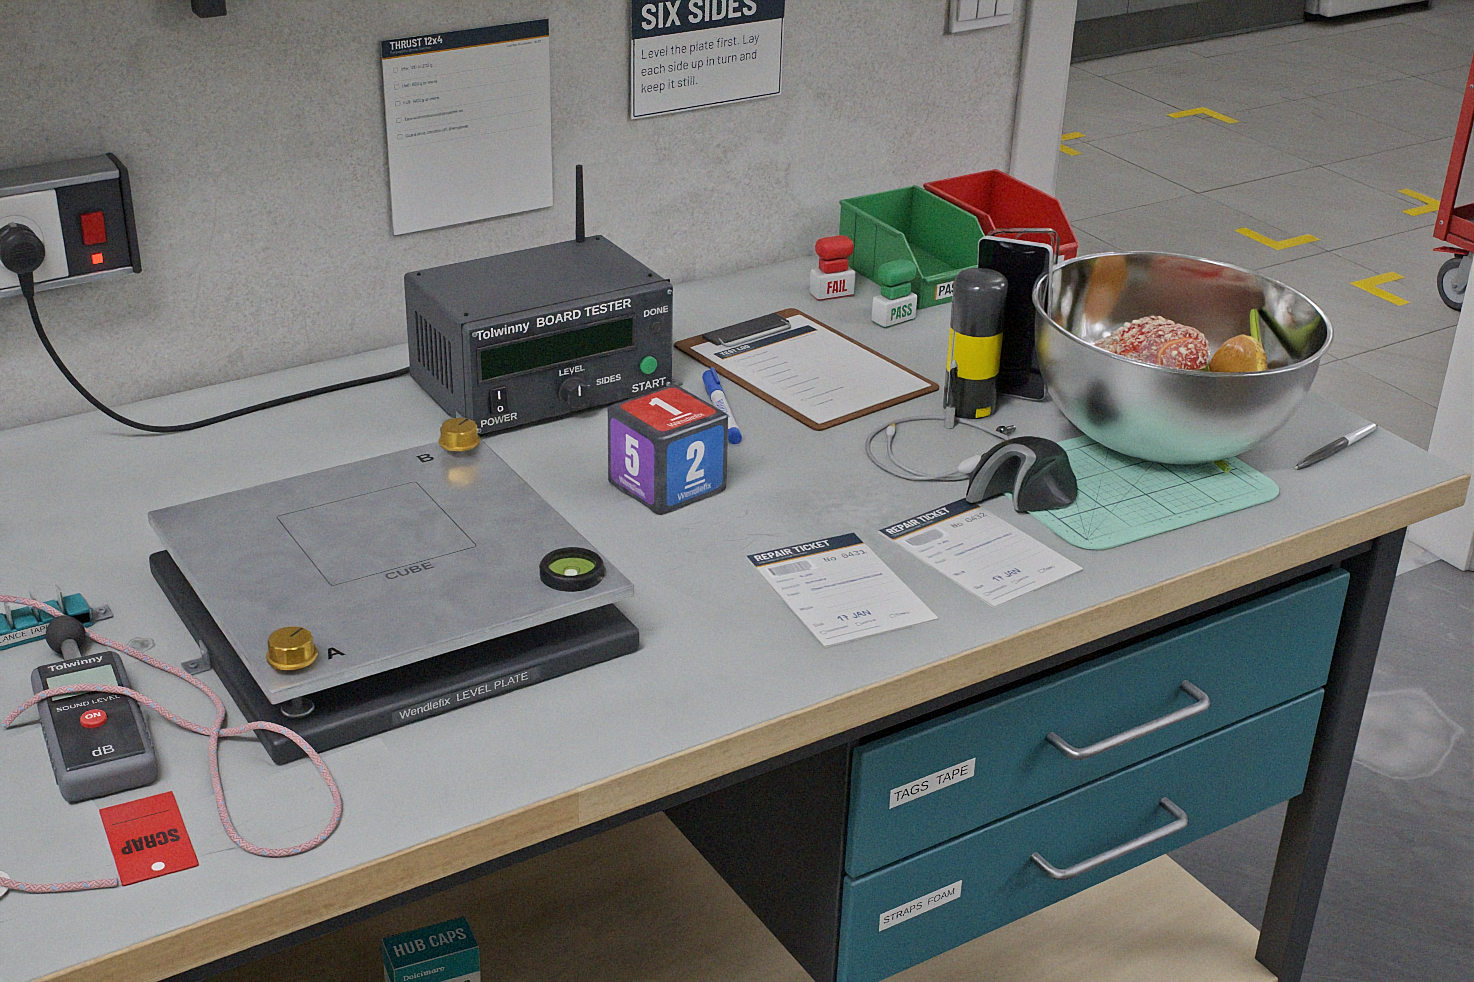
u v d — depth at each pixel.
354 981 2.051
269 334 1.891
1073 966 2.103
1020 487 1.683
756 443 1.800
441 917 2.143
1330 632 1.837
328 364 1.922
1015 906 1.753
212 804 1.312
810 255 2.212
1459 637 3.144
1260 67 5.975
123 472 1.716
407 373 1.909
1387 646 3.114
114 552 1.596
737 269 2.172
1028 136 2.308
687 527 1.659
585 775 1.352
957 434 1.828
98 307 1.784
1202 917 2.179
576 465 1.752
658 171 2.055
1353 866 2.630
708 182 2.097
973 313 1.796
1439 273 4.338
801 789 1.639
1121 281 1.892
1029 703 1.629
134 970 1.196
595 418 1.835
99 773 1.303
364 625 1.399
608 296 1.796
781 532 1.656
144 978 1.203
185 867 1.251
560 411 1.820
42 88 1.669
